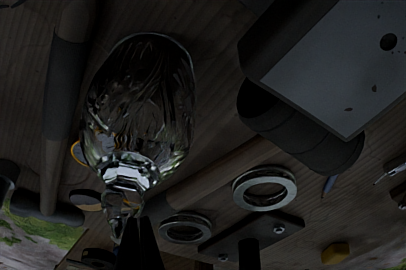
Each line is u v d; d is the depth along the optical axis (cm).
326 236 41.9
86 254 96.0
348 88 11.1
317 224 39.1
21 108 25.1
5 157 30.4
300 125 18.5
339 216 37.6
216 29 19.7
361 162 29.4
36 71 22.2
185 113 16.8
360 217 38.0
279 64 10.5
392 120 25.0
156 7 18.6
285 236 38.9
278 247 44.4
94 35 20.1
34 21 19.1
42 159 26.8
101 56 21.4
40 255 281.8
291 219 36.4
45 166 27.2
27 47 20.6
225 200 34.7
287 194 31.1
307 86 11.2
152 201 32.0
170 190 30.3
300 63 10.4
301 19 9.3
